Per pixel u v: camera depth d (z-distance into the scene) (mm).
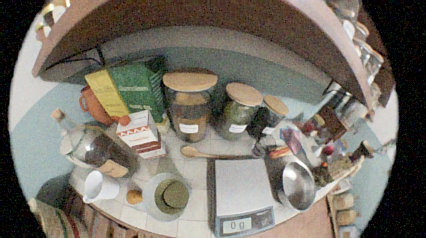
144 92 240
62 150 105
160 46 261
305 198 166
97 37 100
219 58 296
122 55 261
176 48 270
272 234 465
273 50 247
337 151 297
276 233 460
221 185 234
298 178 239
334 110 308
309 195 160
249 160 291
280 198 190
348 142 493
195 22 171
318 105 396
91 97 247
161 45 259
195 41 255
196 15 114
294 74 295
